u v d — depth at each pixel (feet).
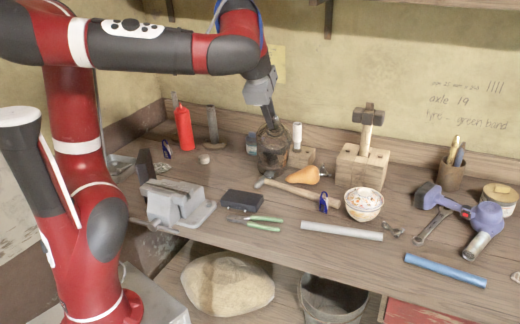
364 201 3.659
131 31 2.317
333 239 3.615
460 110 4.294
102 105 4.734
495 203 3.606
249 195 4.037
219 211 3.948
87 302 3.040
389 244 3.572
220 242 3.670
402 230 3.664
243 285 5.379
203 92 5.402
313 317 4.635
